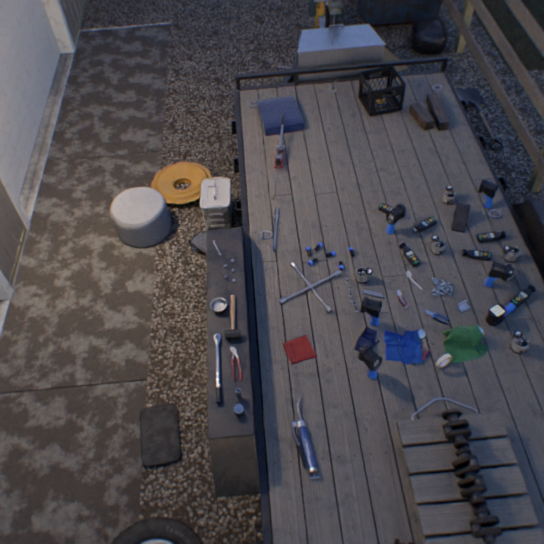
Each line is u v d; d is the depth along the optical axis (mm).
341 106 5524
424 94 5573
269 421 3541
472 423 3331
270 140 5256
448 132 5192
